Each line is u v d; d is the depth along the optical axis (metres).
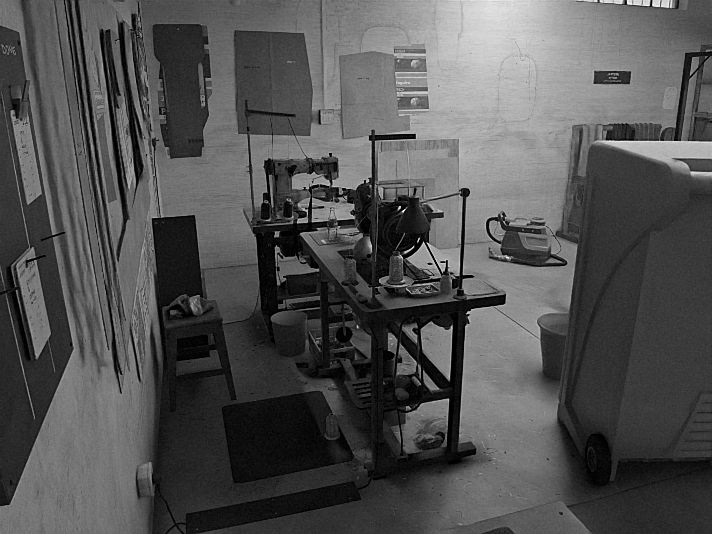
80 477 1.084
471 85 5.145
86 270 1.368
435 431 2.553
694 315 1.899
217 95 4.545
